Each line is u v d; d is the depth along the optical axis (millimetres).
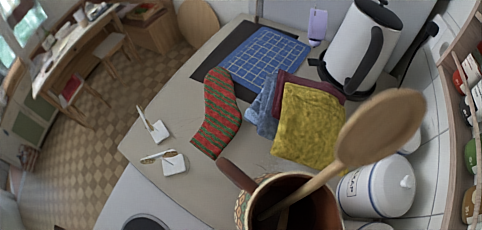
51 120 1329
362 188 218
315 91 357
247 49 480
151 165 346
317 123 320
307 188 146
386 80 434
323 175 125
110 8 1020
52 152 1238
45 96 796
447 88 137
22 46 677
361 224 189
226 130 368
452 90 135
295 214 289
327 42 499
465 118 104
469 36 80
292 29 527
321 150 319
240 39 505
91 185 1113
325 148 319
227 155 354
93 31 1027
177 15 1505
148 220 305
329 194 145
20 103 788
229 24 545
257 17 521
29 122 976
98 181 1134
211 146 354
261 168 341
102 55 1167
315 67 450
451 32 145
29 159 1033
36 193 980
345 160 103
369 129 89
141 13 1242
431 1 188
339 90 390
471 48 87
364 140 96
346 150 102
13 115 701
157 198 334
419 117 63
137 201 329
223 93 408
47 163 1173
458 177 86
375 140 93
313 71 444
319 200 167
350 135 94
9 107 619
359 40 283
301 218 268
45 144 1282
